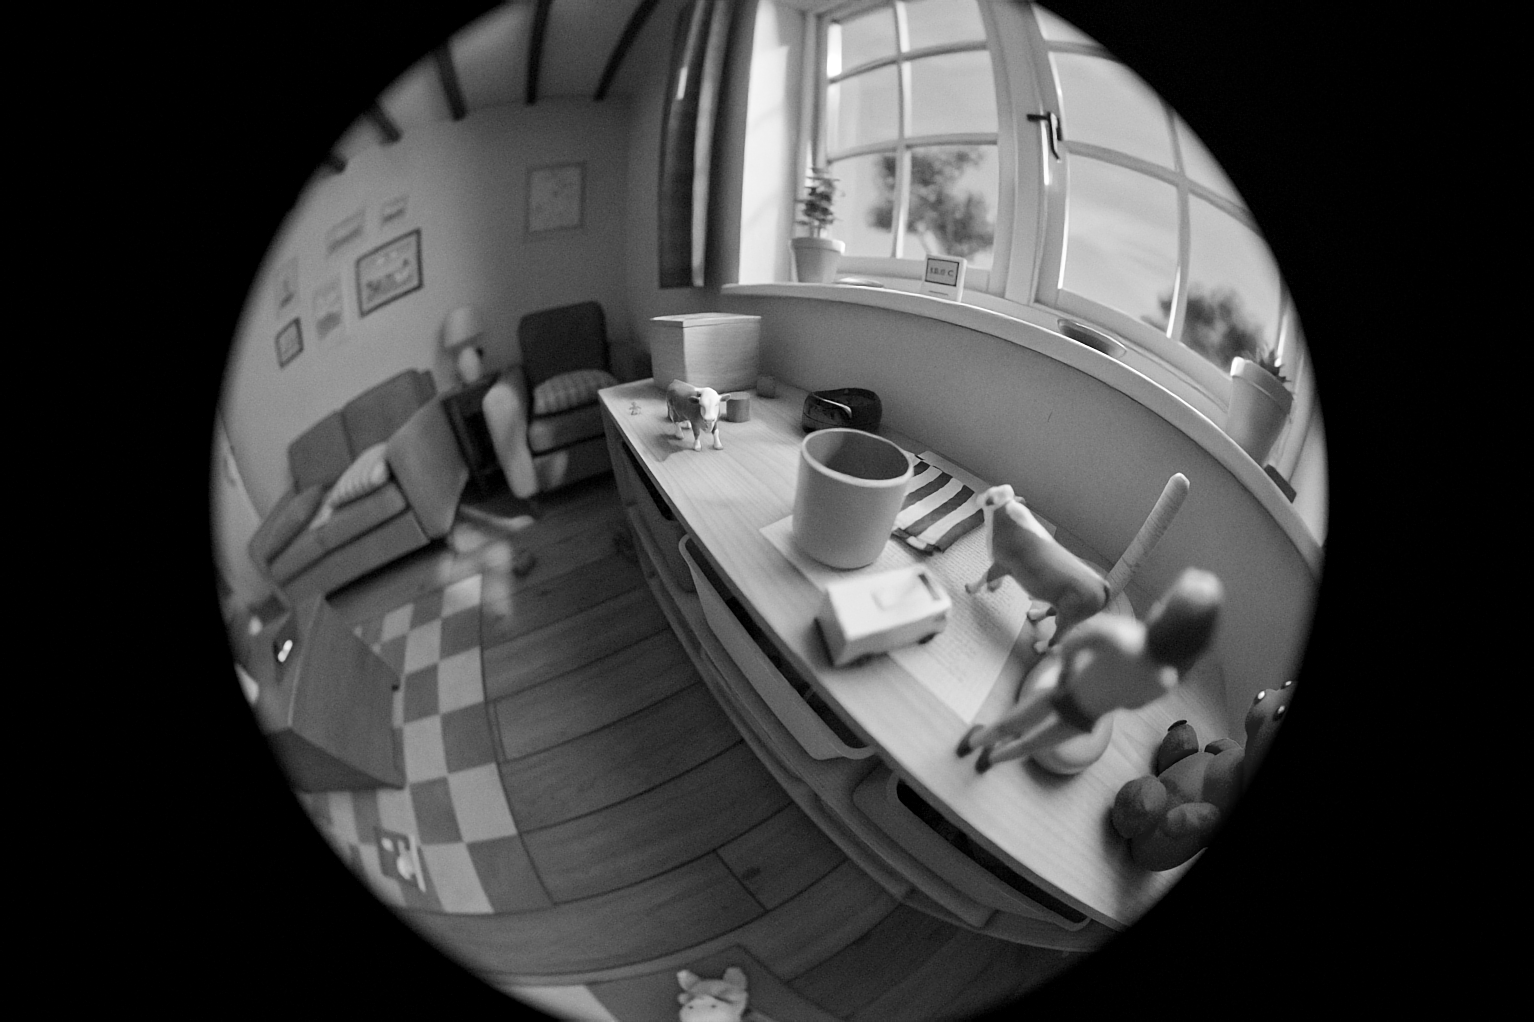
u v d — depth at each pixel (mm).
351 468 470
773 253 665
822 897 271
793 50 236
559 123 580
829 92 333
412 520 694
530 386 1229
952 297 355
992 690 140
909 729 129
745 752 568
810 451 234
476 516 1130
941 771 106
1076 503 269
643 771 498
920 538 240
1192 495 122
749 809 454
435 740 347
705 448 372
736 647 376
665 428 418
